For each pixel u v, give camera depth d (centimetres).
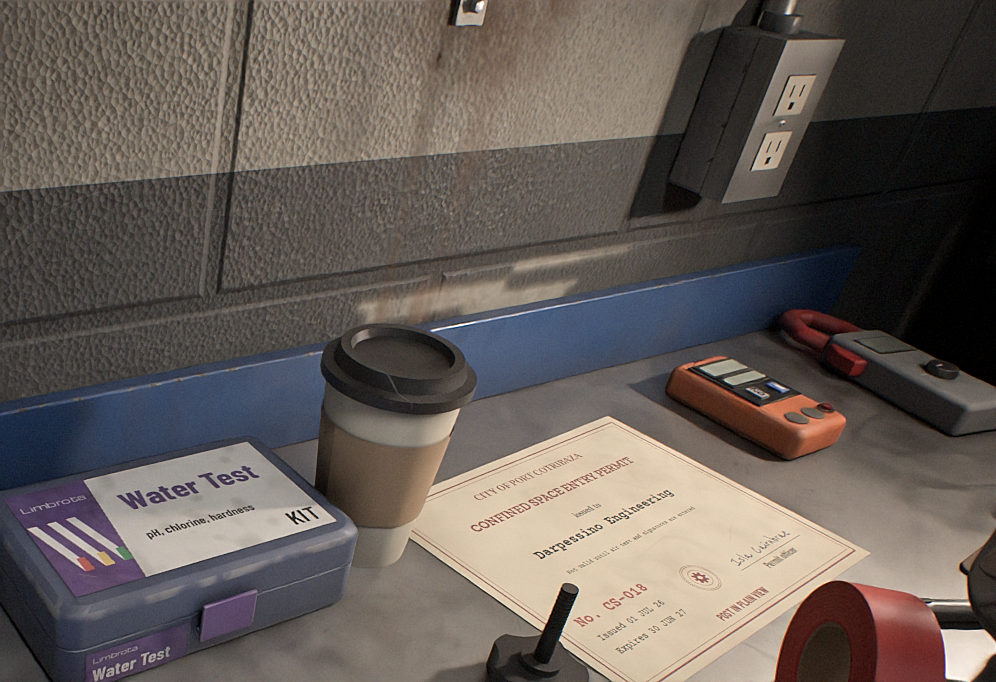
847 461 80.9
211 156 59.6
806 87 76.6
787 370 94.5
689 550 68.3
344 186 66.0
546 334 83.4
